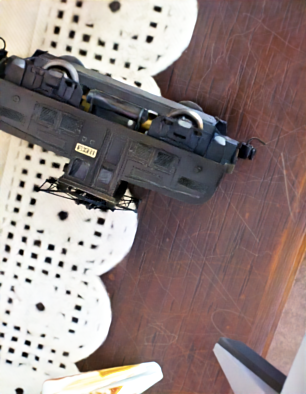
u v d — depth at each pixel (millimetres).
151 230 319
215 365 334
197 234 317
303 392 125
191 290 325
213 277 322
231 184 309
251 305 324
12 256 329
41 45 301
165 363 337
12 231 325
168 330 332
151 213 317
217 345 186
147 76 299
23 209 322
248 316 325
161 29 293
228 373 177
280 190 307
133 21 294
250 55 293
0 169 318
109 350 338
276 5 287
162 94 302
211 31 292
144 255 323
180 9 290
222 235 316
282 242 314
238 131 302
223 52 294
